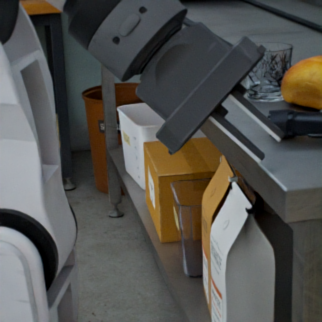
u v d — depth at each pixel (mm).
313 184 915
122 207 3057
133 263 2587
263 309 1514
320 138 1067
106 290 2416
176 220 1938
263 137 1096
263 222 2191
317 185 911
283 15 2111
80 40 738
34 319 1113
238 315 1510
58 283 1221
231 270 1482
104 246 2722
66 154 3216
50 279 1126
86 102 3122
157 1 715
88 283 2464
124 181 2551
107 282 2466
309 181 925
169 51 718
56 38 3076
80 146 3758
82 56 3638
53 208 1145
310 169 964
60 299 1187
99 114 3080
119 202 2951
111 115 2851
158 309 2292
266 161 999
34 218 1116
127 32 706
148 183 2263
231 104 1272
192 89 722
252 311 1511
